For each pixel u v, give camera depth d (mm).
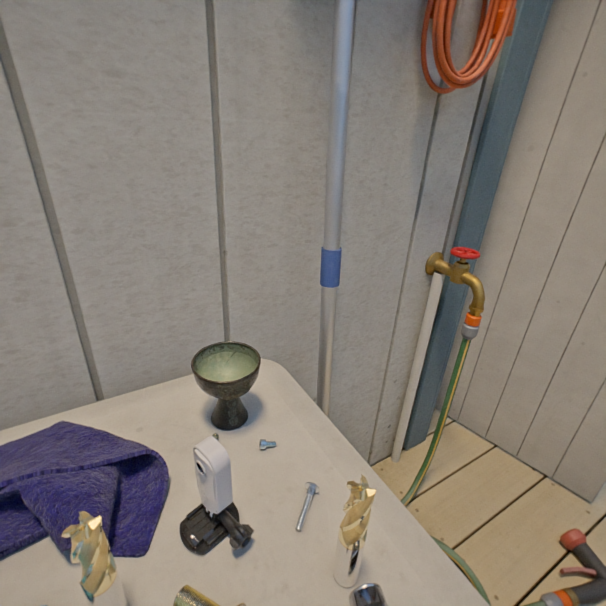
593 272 825
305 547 301
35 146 388
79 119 389
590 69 740
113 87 393
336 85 460
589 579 819
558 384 944
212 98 455
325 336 610
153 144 434
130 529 304
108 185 428
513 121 725
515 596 781
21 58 350
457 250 746
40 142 381
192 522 307
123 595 249
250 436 403
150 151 436
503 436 1098
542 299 916
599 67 730
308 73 493
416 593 276
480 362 1087
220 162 490
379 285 748
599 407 891
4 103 356
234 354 428
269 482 353
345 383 828
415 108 609
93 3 359
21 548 294
